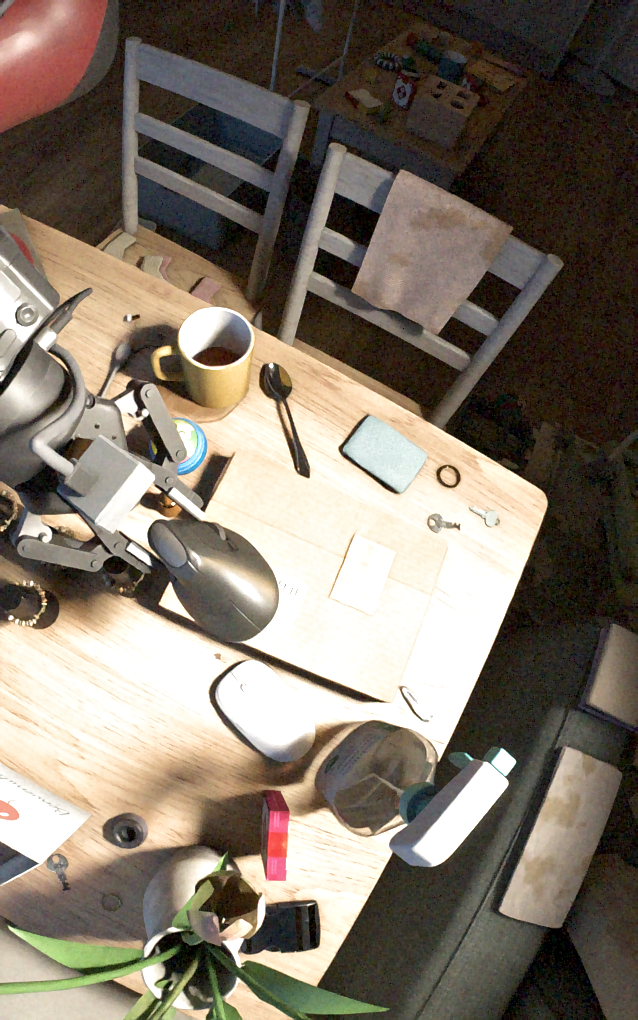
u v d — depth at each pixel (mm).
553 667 845
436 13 2335
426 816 307
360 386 688
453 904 684
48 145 1664
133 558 368
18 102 364
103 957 274
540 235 1904
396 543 593
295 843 514
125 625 554
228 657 563
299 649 539
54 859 465
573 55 2544
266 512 579
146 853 486
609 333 1807
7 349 246
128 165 903
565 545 1501
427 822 300
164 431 349
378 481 652
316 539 579
